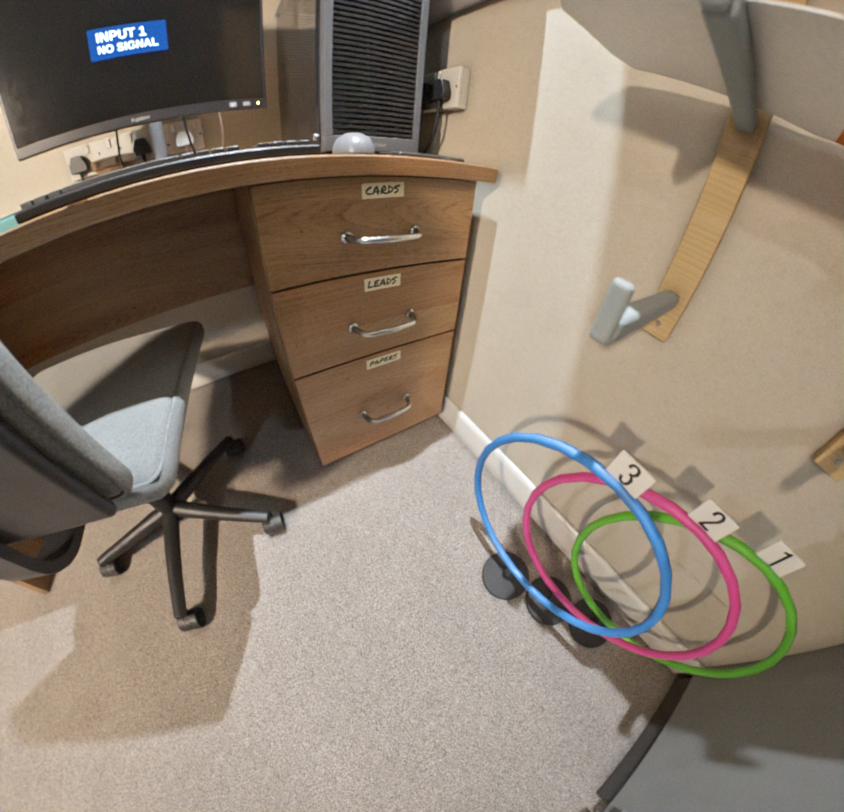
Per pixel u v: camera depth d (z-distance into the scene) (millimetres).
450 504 754
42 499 133
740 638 289
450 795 281
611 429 467
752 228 194
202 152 233
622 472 285
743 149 156
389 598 569
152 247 594
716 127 172
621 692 406
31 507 129
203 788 218
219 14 236
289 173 280
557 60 263
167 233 600
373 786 288
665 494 402
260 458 798
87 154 352
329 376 565
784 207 155
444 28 355
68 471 156
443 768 321
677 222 265
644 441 416
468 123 448
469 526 711
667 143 226
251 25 281
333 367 559
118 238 516
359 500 740
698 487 347
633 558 491
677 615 411
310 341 490
